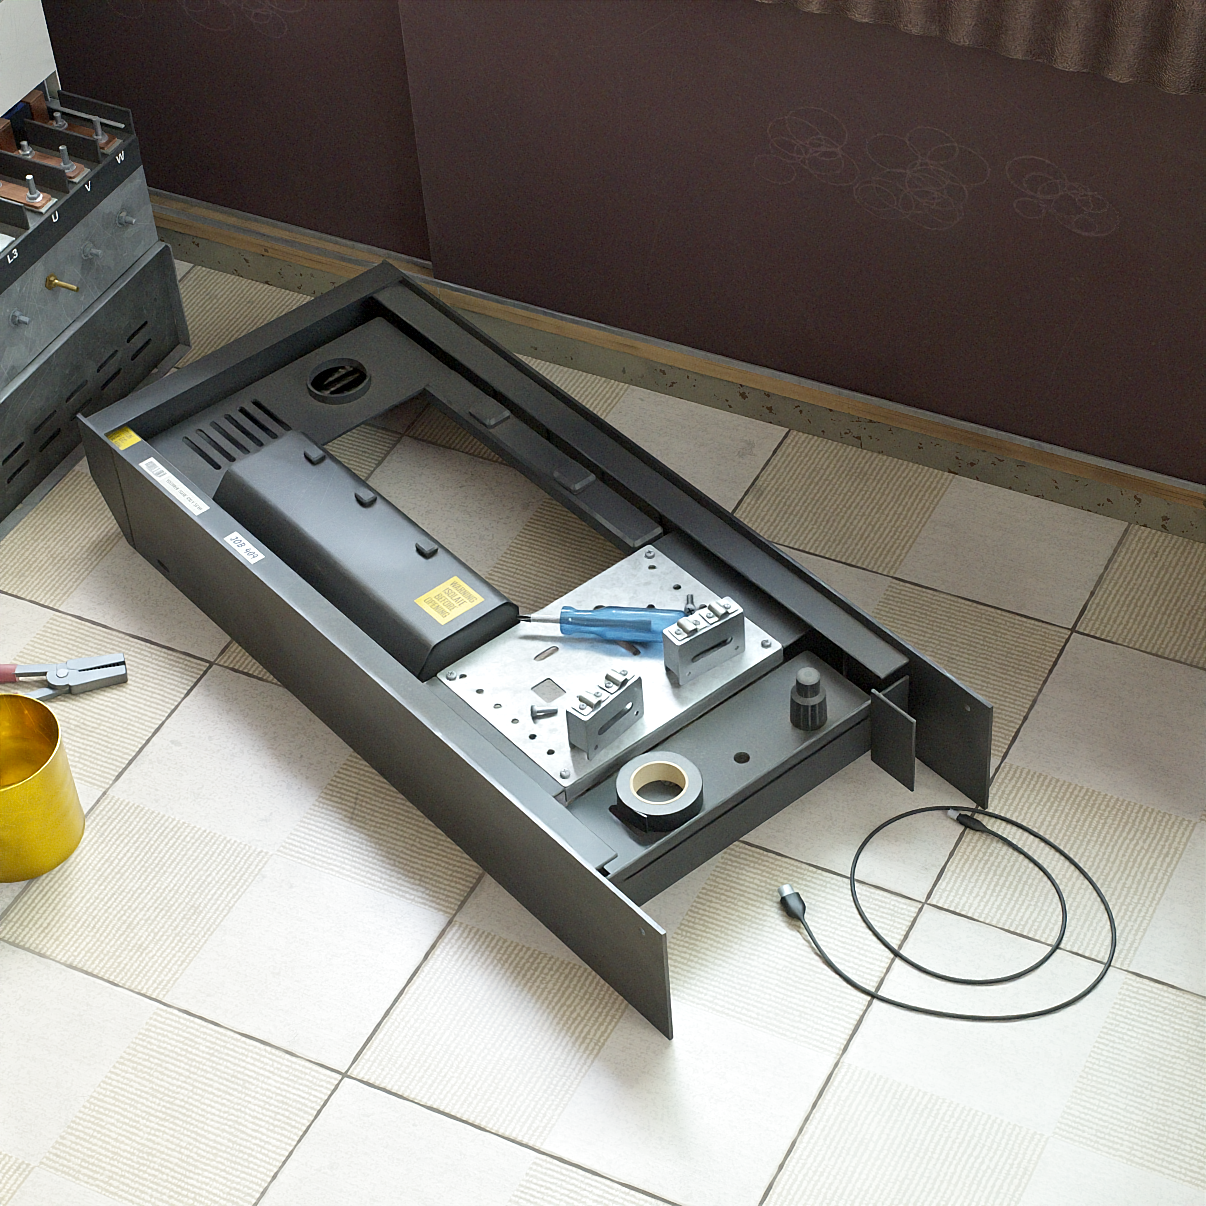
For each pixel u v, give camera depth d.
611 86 2.238
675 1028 1.939
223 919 2.036
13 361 2.310
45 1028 1.973
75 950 2.023
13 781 2.142
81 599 2.293
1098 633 2.193
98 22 2.497
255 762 2.148
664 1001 1.905
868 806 2.077
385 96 2.391
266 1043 1.952
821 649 2.143
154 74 2.507
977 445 2.302
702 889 2.029
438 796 2.055
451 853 2.068
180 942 2.022
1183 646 2.177
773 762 2.020
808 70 2.136
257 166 2.523
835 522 2.305
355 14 2.345
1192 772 2.082
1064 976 1.952
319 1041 1.950
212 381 2.359
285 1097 1.917
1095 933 1.977
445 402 2.317
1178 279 2.103
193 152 2.550
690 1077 1.909
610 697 1.999
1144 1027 1.916
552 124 2.295
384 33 2.344
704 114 2.212
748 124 2.198
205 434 2.313
